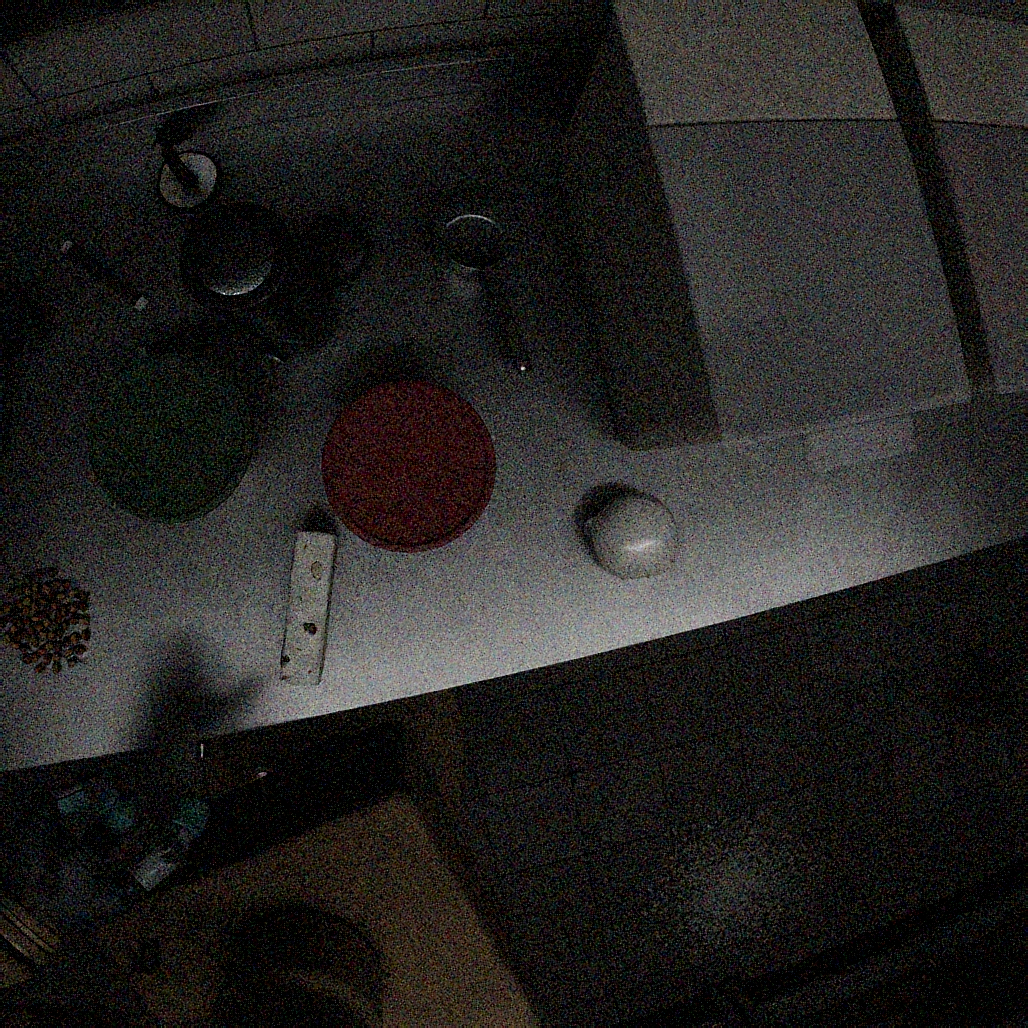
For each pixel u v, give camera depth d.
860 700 1.788
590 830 1.684
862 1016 1.553
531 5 0.613
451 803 1.372
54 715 0.666
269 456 0.698
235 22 0.542
